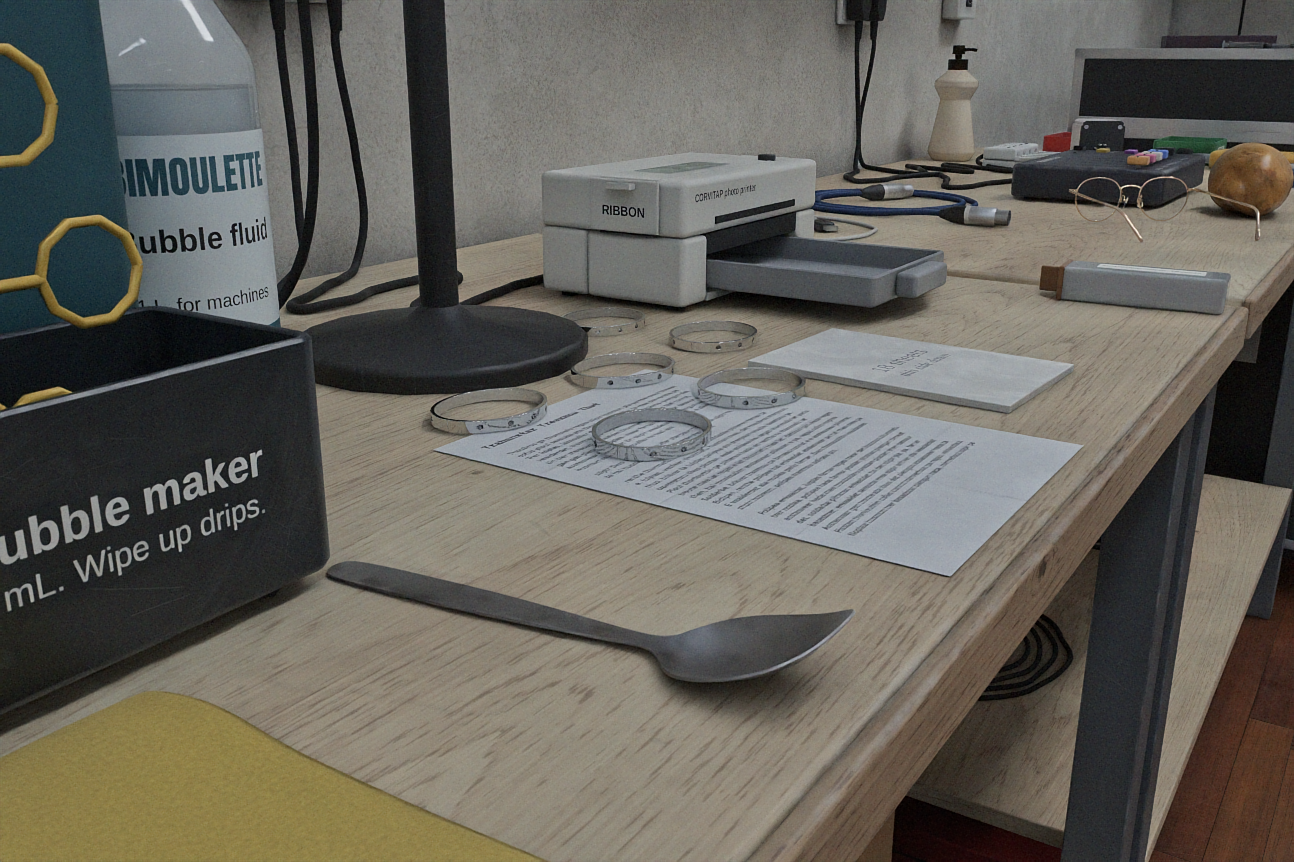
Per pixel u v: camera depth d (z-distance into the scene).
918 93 1.952
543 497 0.475
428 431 0.556
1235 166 1.256
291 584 0.397
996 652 0.392
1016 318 0.791
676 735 0.311
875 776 0.307
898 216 1.270
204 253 0.500
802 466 0.508
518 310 0.742
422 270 0.671
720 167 0.865
